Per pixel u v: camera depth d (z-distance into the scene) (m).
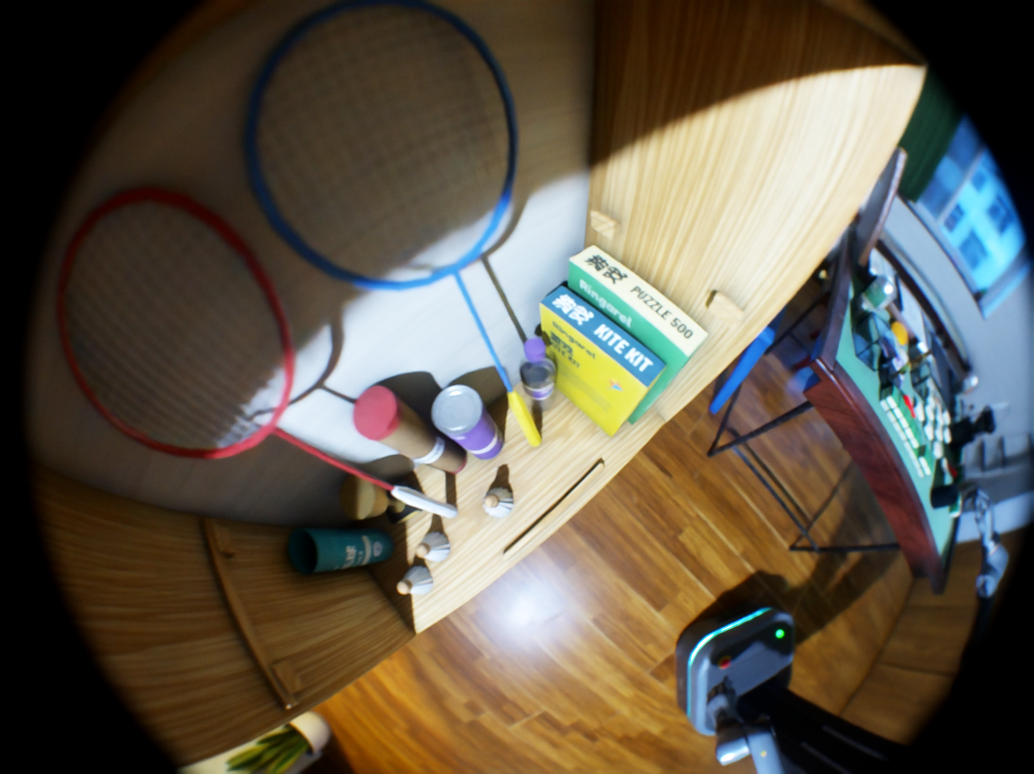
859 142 0.061
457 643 0.829
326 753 0.461
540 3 0.095
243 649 0.135
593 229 0.401
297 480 0.341
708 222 0.247
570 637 0.824
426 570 0.516
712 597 0.821
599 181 0.321
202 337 0.136
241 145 0.076
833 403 0.386
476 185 0.242
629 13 0.100
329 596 0.351
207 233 0.096
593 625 0.837
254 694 0.097
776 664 0.476
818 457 0.966
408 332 0.330
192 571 0.141
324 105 0.098
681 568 0.887
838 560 0.748
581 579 0.911
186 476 0.170
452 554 0.531
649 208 0.296
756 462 1.005
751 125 0.131
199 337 0.133
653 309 0.363
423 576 0.492
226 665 0.096
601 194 0.336
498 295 0.399
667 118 0.186
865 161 0.068
